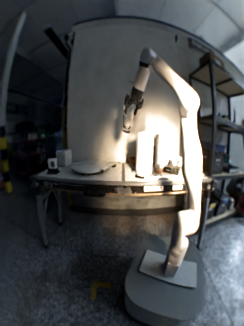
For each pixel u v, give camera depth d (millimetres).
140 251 586
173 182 599
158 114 971
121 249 912
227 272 418
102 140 1009
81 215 1327
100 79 901
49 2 774
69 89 906
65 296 428
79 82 898
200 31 1542
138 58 864
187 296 281
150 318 282
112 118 974
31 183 556
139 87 528
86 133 994
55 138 4181
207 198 645
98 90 922
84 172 639
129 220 1310
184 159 376
